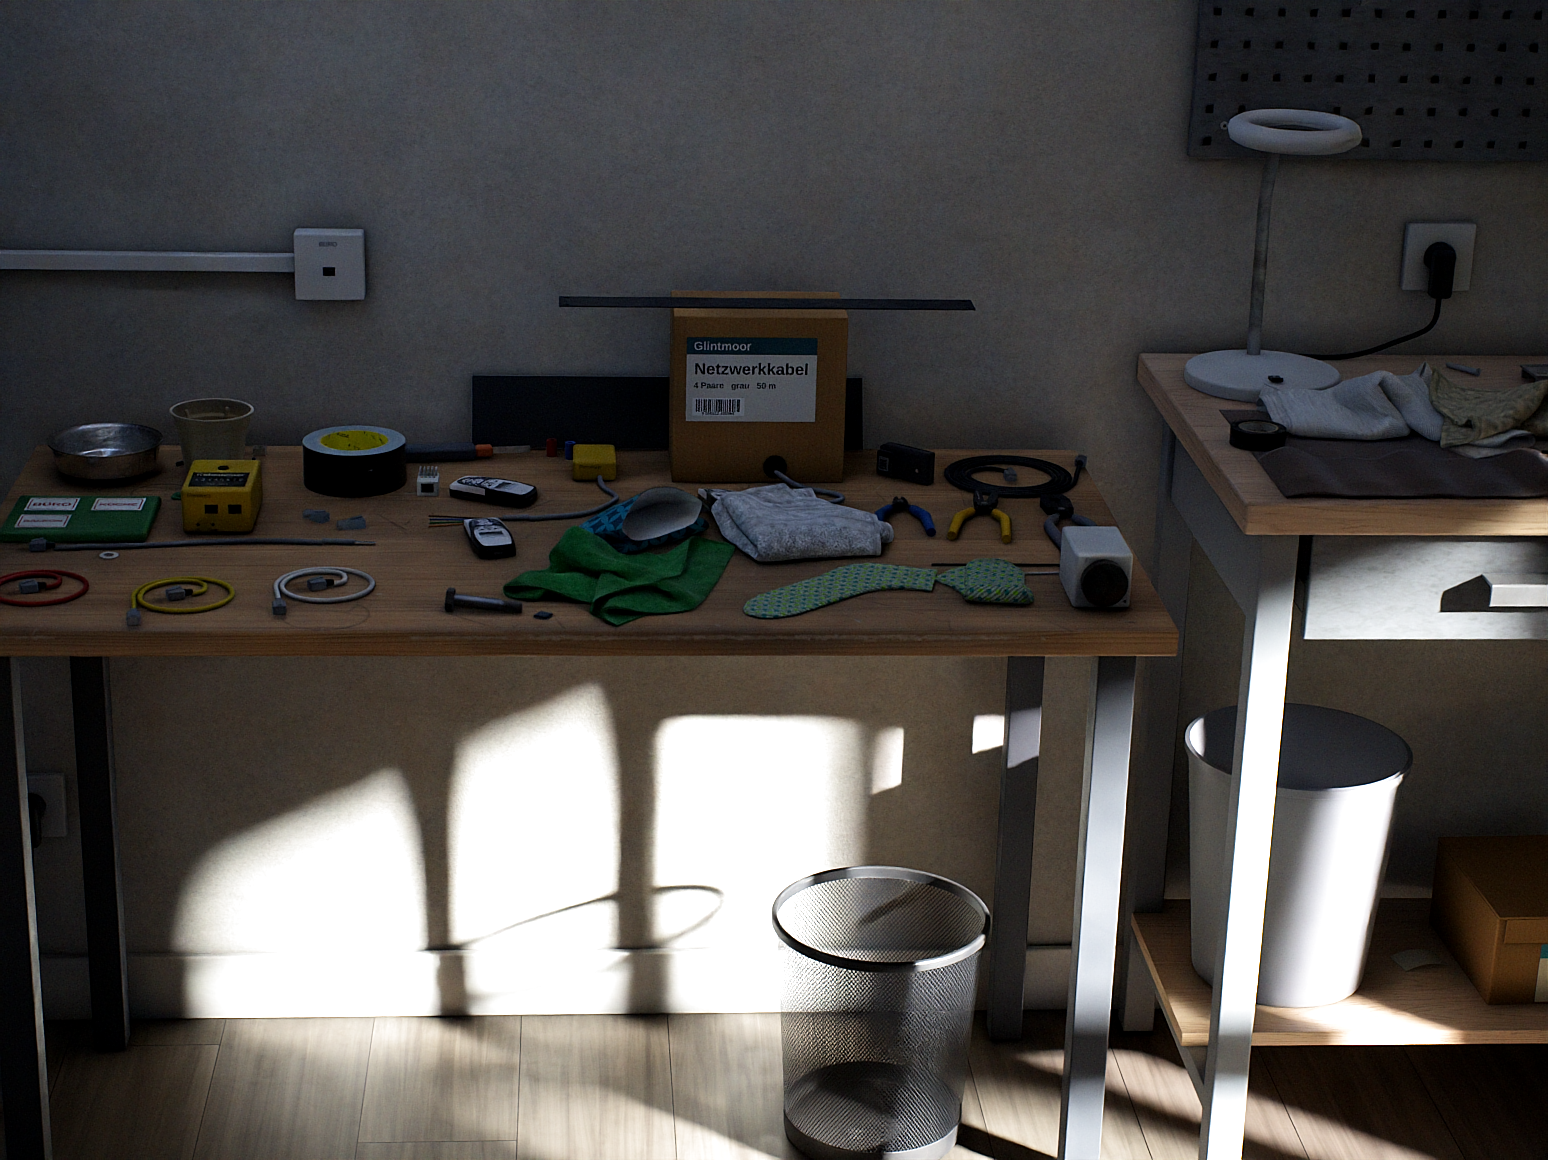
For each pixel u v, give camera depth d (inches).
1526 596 114.57
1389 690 141.28
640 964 143.09
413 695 137.81
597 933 142.94
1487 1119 136.54
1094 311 133.46
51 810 138.13
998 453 133.75
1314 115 124.86
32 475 126.70
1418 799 143.48
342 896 141.26
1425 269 133.41
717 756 140.03
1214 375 127.36
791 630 110.79
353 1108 134.67
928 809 141.81
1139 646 111.95
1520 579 115.00
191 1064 138.20
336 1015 142.91
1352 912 130.33
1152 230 132.30
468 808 140.08
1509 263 134.05
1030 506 126.28
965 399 134.53
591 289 131.44
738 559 118.52
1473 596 115.87
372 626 109.98
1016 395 134.63
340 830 140.02
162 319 130.56
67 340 130.60
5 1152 130.27
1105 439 135.70
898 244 131.70
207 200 128.81
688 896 142.57
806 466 128.34
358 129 128.16
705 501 123.63
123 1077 136.88
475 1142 132.06
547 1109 135.03
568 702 138.50
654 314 132.06
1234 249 132.89
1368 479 114.65
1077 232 132.09
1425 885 145.20
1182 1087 138.59
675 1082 137.73
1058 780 141.75
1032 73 129.37
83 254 128.57
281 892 140.96
